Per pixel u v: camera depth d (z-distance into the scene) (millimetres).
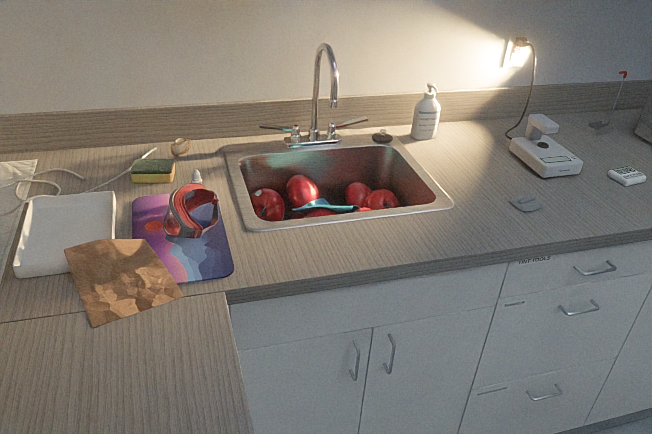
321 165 1544
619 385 1707
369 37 1531
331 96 1314
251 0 1388
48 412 784
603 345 1552
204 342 912
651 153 1635
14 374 834
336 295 1142
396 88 1641
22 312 943
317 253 1132
